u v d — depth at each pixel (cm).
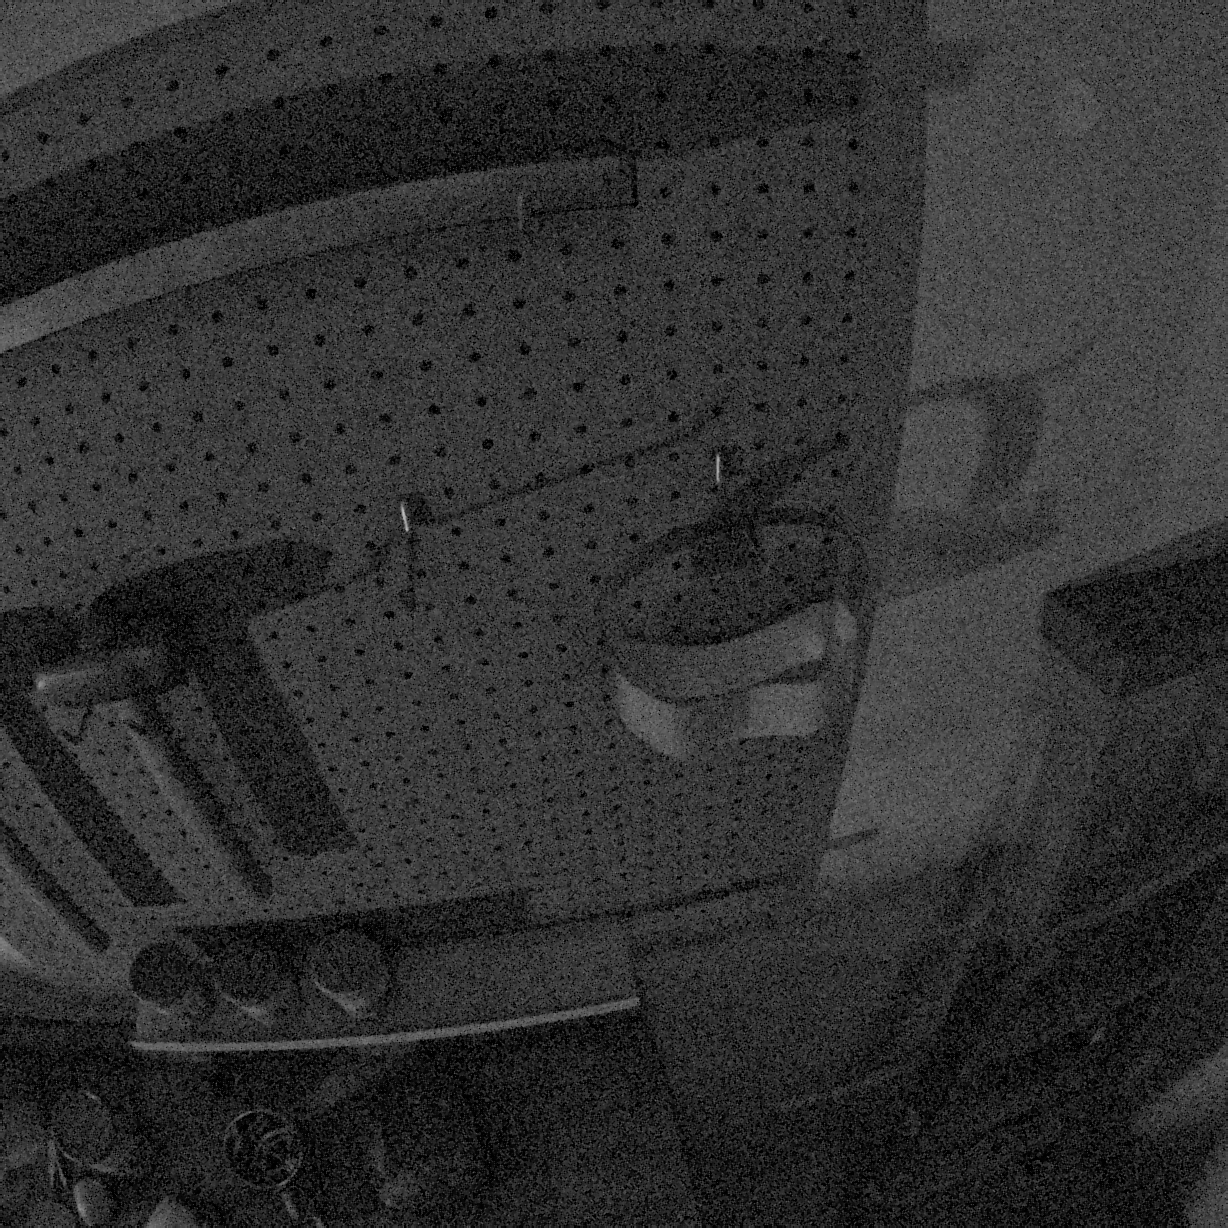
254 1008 61.5
